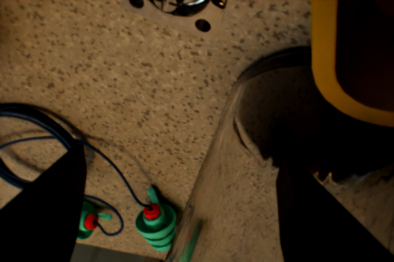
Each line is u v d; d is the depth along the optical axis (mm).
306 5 243
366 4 220
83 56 317
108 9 283
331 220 98
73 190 111
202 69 294
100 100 344
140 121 347
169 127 342
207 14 192
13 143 397
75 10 291
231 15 261
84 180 124
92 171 414
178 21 199
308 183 110
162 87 316
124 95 332
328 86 200
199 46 282
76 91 345
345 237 93
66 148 369
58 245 105
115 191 426
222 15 191
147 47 295
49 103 364
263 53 272
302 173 113
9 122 399
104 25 293
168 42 287
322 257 95
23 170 449
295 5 245
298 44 261
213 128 329
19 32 319
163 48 292
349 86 203
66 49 317
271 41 265
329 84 199
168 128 343
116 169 368
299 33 256
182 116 330
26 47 328
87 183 430
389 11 225
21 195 100
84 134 379
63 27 304
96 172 413
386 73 210
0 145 429
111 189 425
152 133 353
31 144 413
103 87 333
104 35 299
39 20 306
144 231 410
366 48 214
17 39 325
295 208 108
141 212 414
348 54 205
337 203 103
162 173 385
